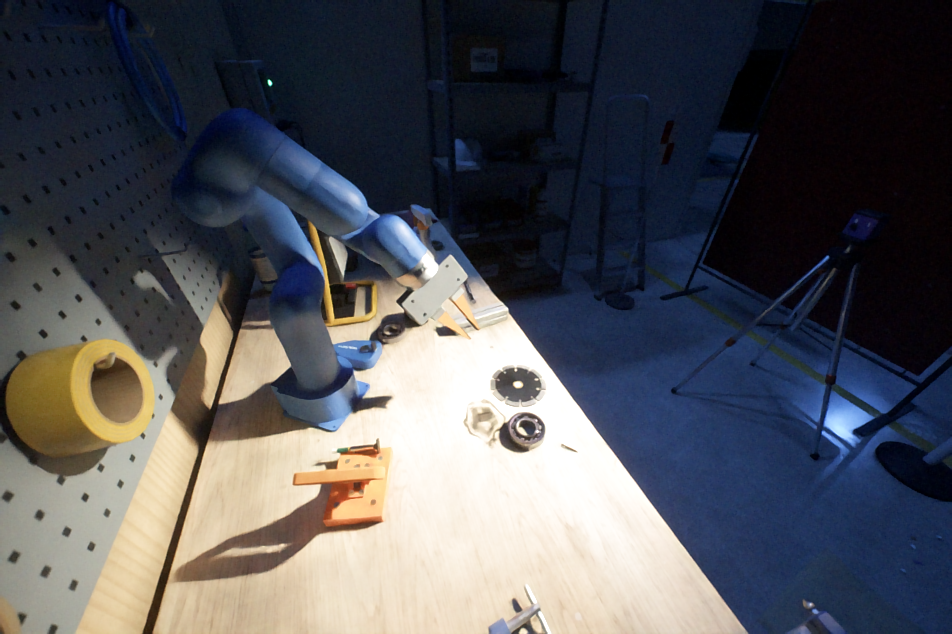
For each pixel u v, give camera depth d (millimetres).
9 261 365
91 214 495
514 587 483
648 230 3465
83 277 456
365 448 615
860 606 1165
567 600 472
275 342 895
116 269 520
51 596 335
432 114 2190
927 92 1446
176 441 606
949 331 1530
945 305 1523
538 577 493
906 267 1610
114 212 544
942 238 1493
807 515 1408
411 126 2197
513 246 2744
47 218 422
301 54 1825
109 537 410
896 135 1551
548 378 803
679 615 461
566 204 2944
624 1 2227
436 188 2463
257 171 435
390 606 465
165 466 565
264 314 992
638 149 2891
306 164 456
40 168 428
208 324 815
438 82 1874
